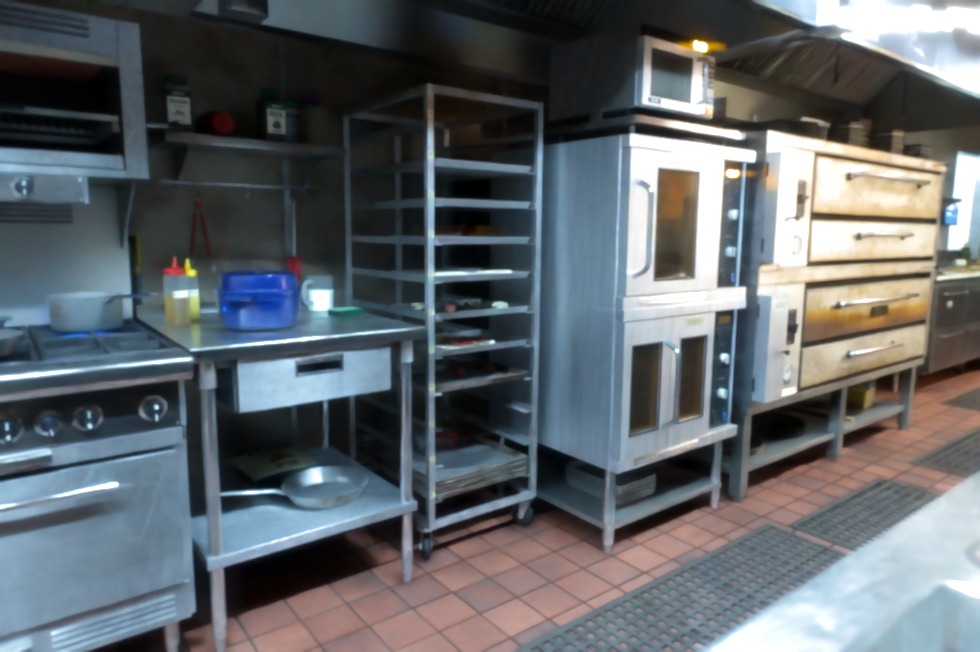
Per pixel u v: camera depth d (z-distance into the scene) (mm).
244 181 2595
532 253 2576
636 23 2289
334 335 1983
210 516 1852
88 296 2148
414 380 2464
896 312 3726
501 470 2586
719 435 2796
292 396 1940
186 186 2468
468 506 2943
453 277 2357
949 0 3150
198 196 2426
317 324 2202
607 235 2351
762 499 3057
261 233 2659
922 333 4004
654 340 2438
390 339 2100
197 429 2593
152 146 2332
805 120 3102
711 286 2623
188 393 2557
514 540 2627
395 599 2200
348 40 2758
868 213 3363
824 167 3029
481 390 2915
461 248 3275
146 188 2387
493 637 2001
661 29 2340
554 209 2559
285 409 2807
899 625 546
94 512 1635
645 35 2265
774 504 3003
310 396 1975
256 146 2338
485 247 3367
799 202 2900
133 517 1691
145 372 1591
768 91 4518
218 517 1863
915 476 3369
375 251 2984
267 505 2221
